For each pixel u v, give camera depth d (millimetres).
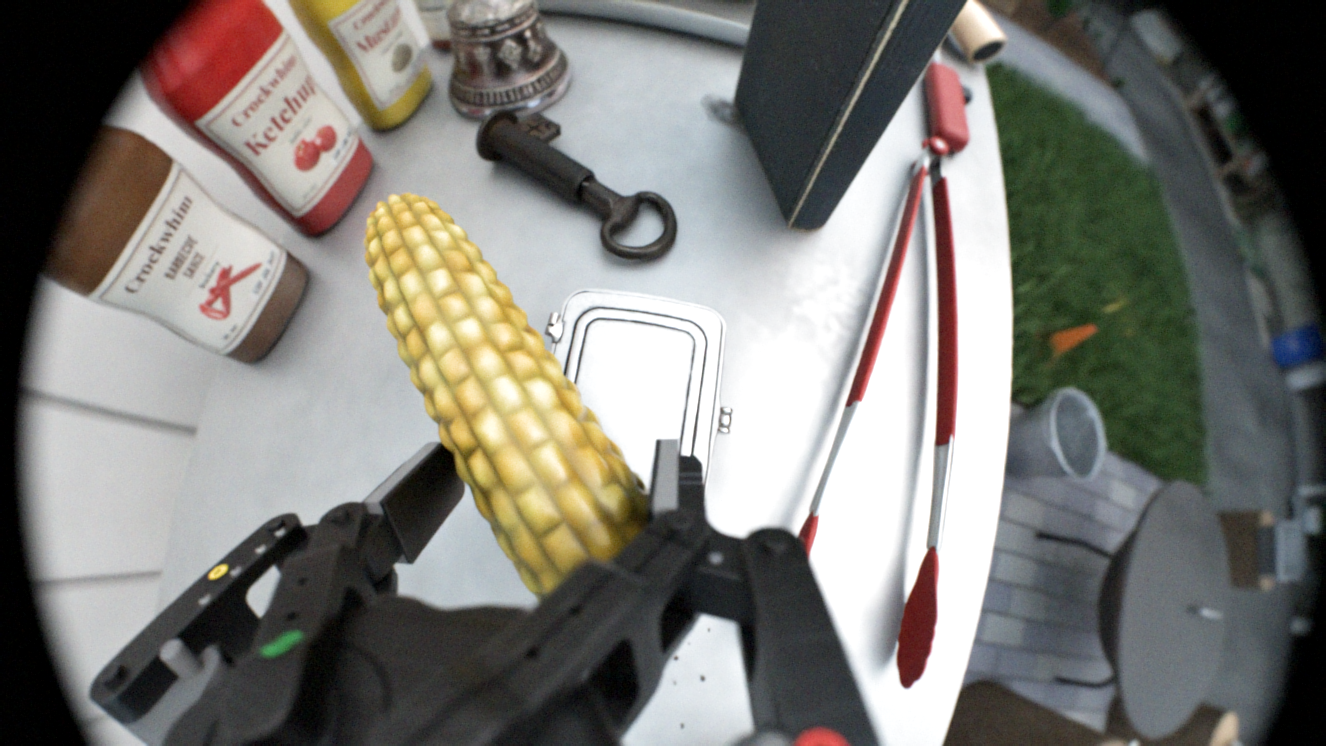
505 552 112
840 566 213
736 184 246
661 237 224
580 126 245
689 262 233
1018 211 1322
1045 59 1710
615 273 228
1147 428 1165
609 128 246
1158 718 663
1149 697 667
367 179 225
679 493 100
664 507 88
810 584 66
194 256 131
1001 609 1094
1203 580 706
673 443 115
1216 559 743
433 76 246
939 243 239
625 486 118
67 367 147
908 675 192
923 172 235
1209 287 1536
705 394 190
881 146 266
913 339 239
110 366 182
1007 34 1703
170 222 111
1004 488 1158
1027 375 1231
